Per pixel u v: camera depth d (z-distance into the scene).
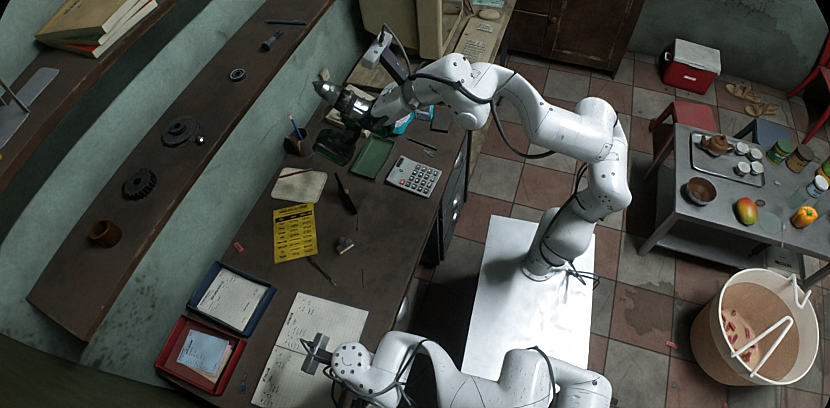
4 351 0.564
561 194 2.213
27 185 0.676
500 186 2.274
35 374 0.578
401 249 1.282
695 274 1.902
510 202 2.213
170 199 0.807
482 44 1.760
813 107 2.421
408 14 1.554
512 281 1.334
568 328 1.238
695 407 1.589
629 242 2.027
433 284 1.999
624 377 1.692
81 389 0.672
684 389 1.634
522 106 0.812
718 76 2.620
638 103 2.528
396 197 1.389
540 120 0.755
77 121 0.749
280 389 1.072
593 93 2.602
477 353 1.223
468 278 2.000
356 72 1.756
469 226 2.155
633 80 2.644
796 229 1.500
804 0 1.926
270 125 1.397
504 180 2.293
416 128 1.551
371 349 1.124
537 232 1.112
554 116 0.752
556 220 1.089
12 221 0.659
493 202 2.222
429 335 1.868
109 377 0.912
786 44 2.240
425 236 1.300
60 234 0.770
